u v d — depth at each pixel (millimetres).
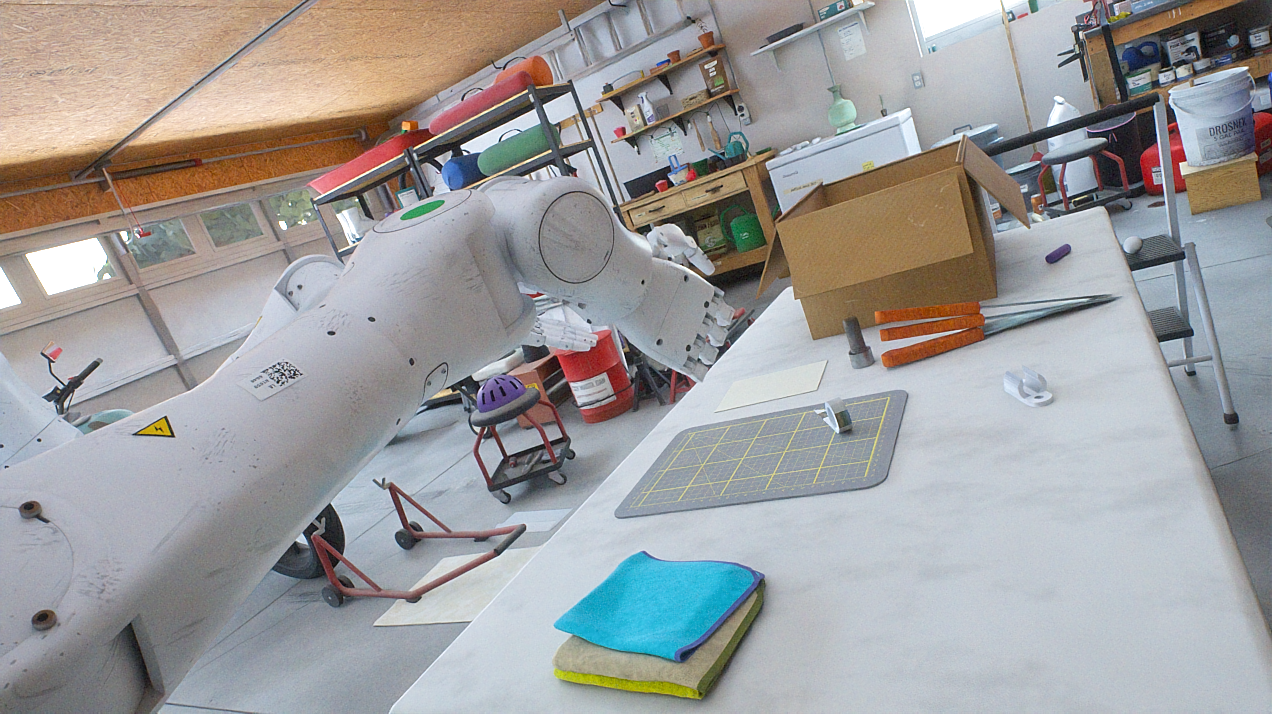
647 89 6033
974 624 464
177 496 275
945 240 988
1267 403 1849
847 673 465
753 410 968
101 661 246
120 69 3582
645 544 727
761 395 1006
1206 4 3888
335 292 400
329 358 351
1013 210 999
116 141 4640
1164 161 1750
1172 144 3860
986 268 1026
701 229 6104
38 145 4165
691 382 3572
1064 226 1253
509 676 598
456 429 4817
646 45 5814
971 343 909
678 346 609
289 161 6295
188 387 5235
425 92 6660
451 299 423
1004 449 648
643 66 5973
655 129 6135
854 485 680
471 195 459
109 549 251
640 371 3735
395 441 5149
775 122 5694
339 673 2295
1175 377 2133
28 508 248
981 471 628
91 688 245
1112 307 854
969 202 1003
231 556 290
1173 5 3933
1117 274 948
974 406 747
